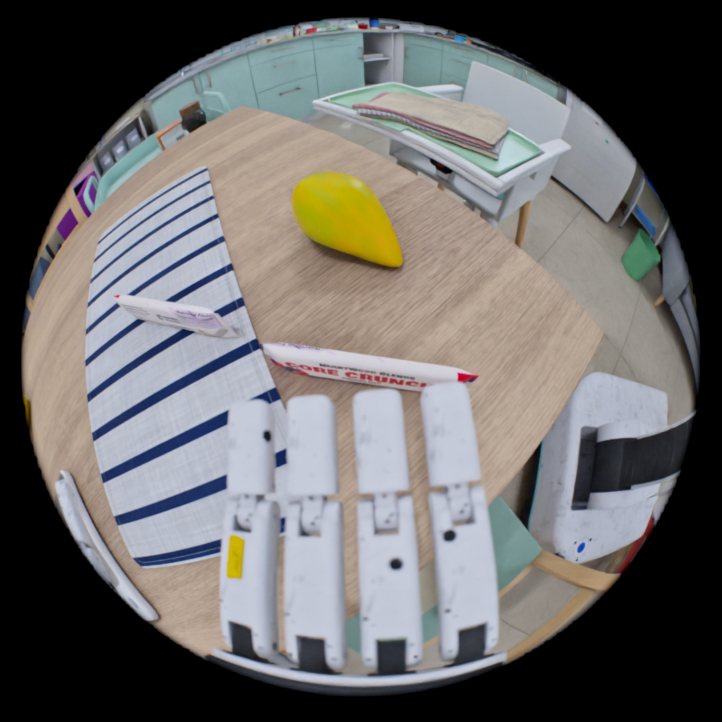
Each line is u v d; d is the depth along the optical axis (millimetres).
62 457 205
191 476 206
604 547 428
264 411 88
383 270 270
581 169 1142
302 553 65
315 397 87
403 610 52
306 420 84
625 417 548
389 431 80
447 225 289
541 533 536
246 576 61
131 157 543
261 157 351
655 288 1141
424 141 339
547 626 198
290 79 1182
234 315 254
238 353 242
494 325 248
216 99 1009
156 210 324
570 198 1363
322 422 83
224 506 198
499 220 539
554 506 526
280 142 365
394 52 1322
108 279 285
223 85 941
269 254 281
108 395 230
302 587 59
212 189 331
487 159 339
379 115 356
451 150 333
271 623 54
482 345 242
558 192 1375
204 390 231
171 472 206
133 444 214
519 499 839
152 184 362
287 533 70
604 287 1125
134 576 164
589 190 1207
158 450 213
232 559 64
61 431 217
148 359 243
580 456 674
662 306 1095
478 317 251
